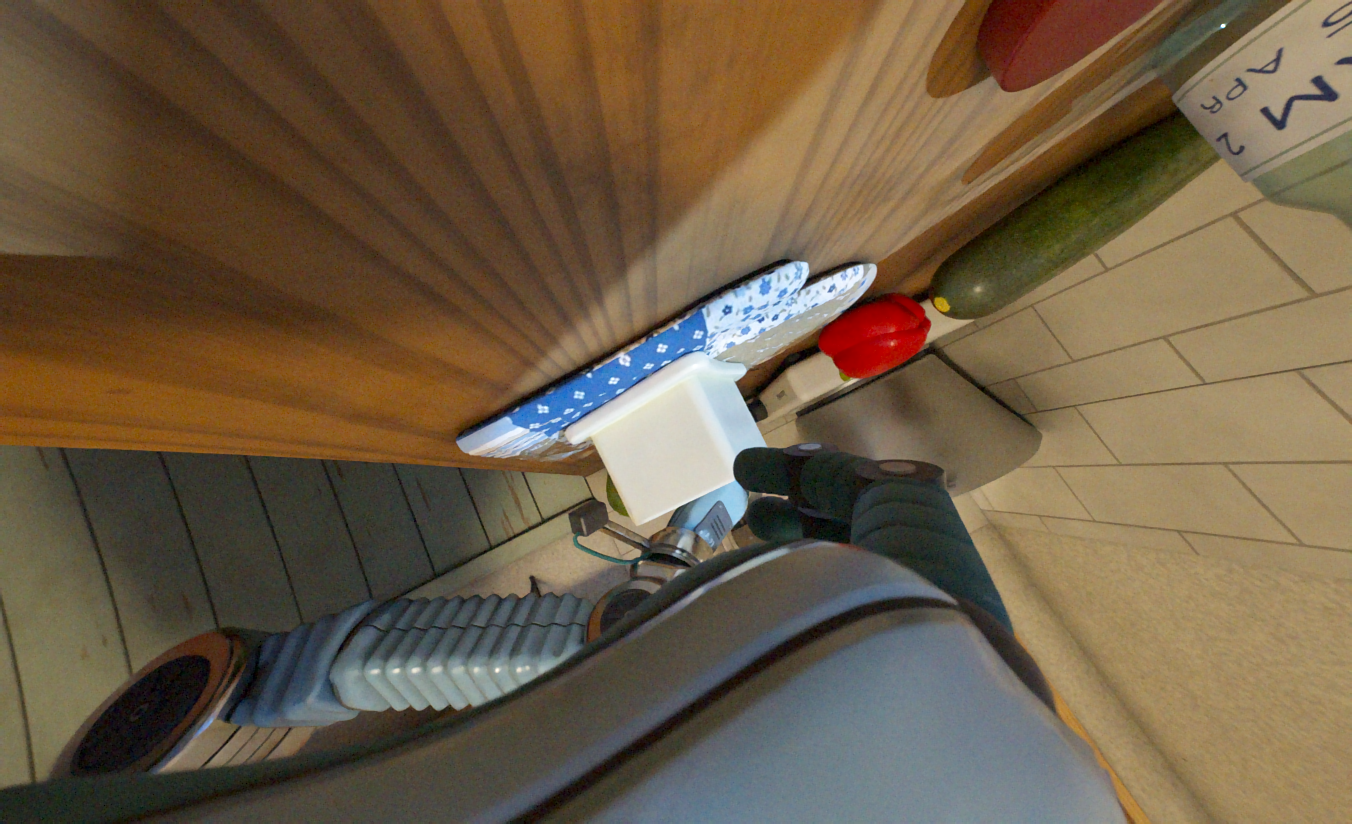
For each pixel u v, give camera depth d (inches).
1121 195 11.68
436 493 29.56
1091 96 8.55
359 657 12.68
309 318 4.16
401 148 3.07
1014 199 13.02
